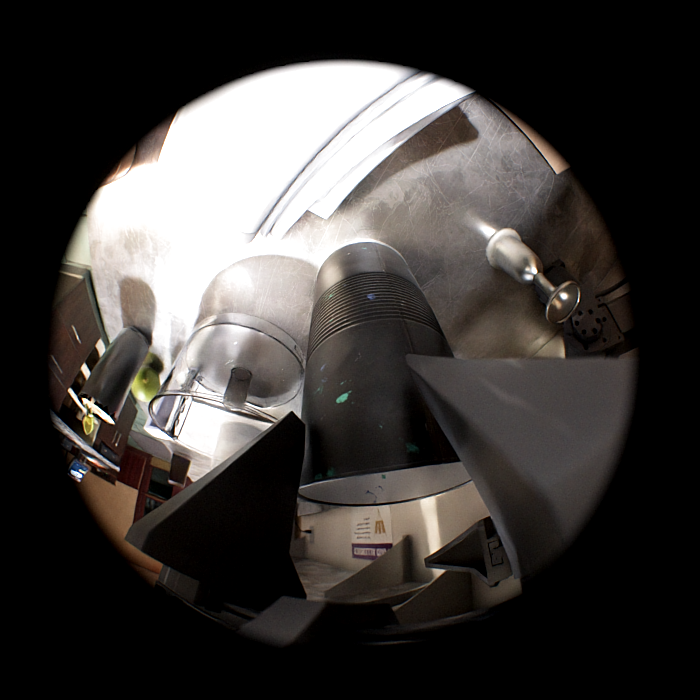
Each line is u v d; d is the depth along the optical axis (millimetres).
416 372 56
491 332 290
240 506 56
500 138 107
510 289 235
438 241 200
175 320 258
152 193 92
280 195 115
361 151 98
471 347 312
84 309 904
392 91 59
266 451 75
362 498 141
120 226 147
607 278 184
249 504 59
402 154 139
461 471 121
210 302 244
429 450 70
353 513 803
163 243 179
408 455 70
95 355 1345
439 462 66
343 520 856
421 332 113
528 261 154
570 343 157
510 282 228
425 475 142
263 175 98
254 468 67
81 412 1086
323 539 958
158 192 92
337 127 76
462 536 135
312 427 97
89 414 161
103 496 2605
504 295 243
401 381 90
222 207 116
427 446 71
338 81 50
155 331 268
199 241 187
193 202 108
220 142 77
